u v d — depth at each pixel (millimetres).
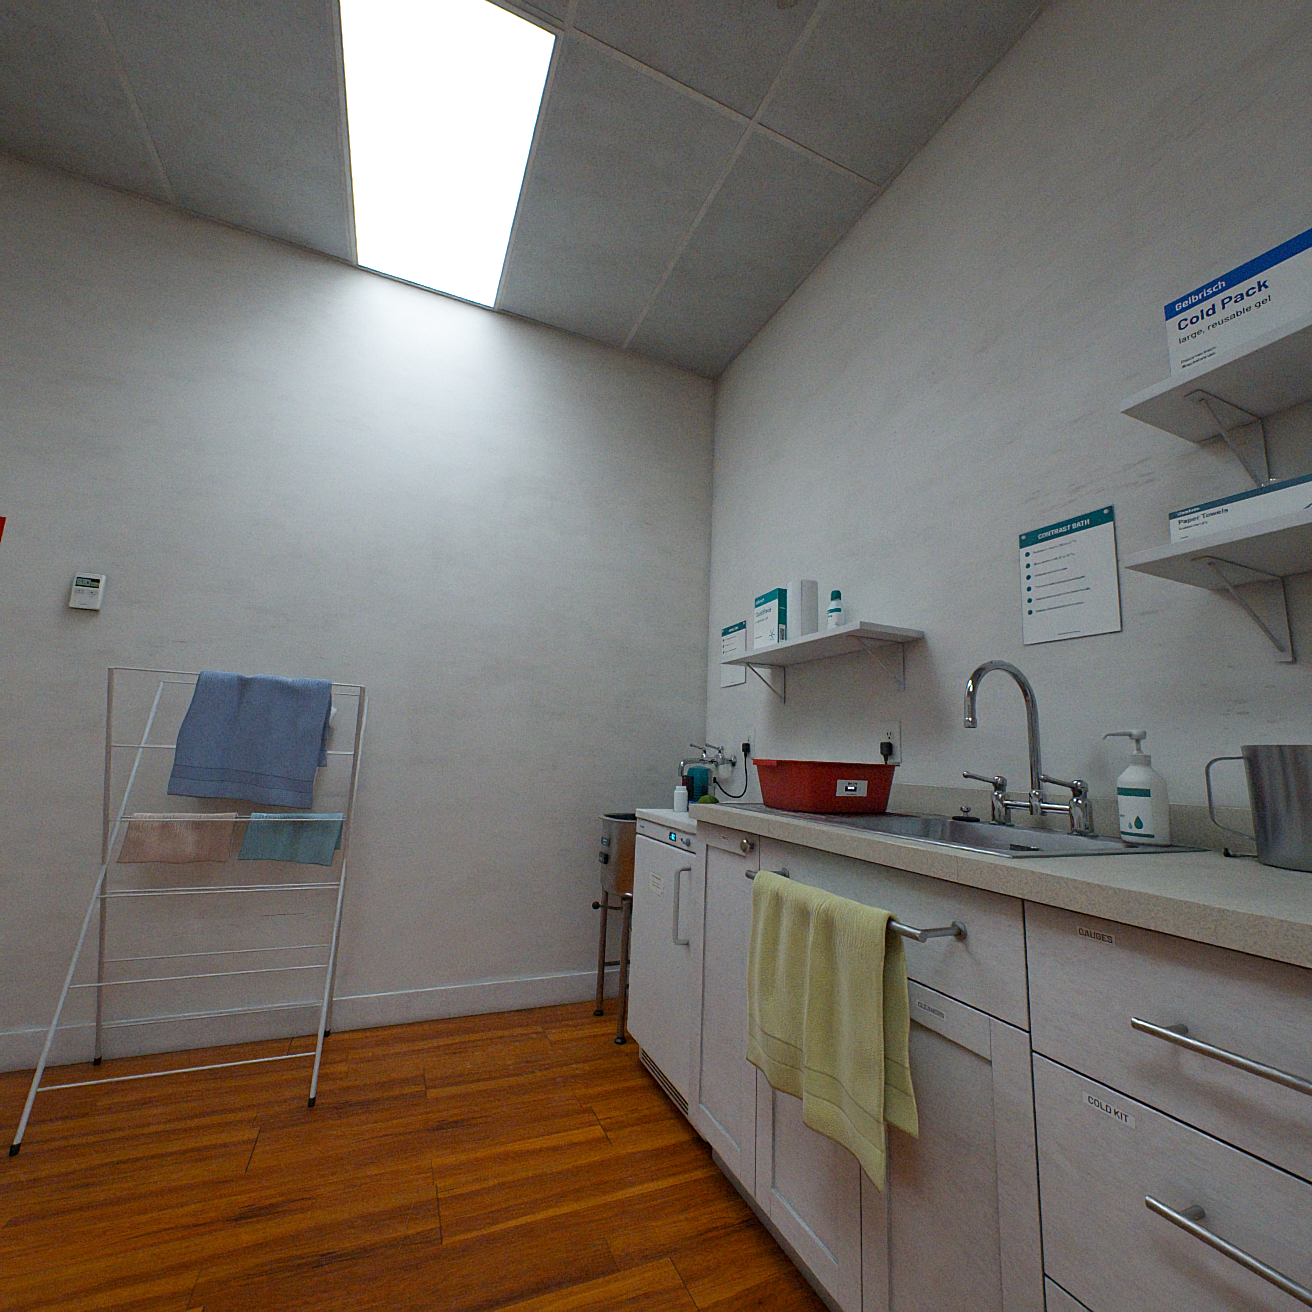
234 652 2219
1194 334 1077
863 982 917
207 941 2075
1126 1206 670
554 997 2487
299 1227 1294
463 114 1937
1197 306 1078
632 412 3021
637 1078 1949
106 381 2175
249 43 1771
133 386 2205
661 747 2840
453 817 2439
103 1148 1515
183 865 2077
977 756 1568
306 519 2372
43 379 2104
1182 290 1244
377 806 2336
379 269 2582
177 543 2194
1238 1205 586
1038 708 1432
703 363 3117
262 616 2269
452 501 2607
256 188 2235
